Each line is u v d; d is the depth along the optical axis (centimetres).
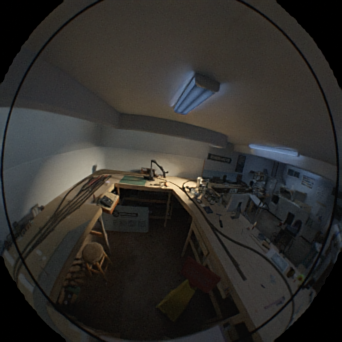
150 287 99.8
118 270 111.9
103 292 72.7
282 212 249.7
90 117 72.2
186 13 11.8
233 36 15.2
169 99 83.8
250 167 328.7
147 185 196.8
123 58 33.3
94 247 93.1
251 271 50.8
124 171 249.7
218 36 17.6
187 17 13.2
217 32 16.1
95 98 73.1
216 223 116.0
